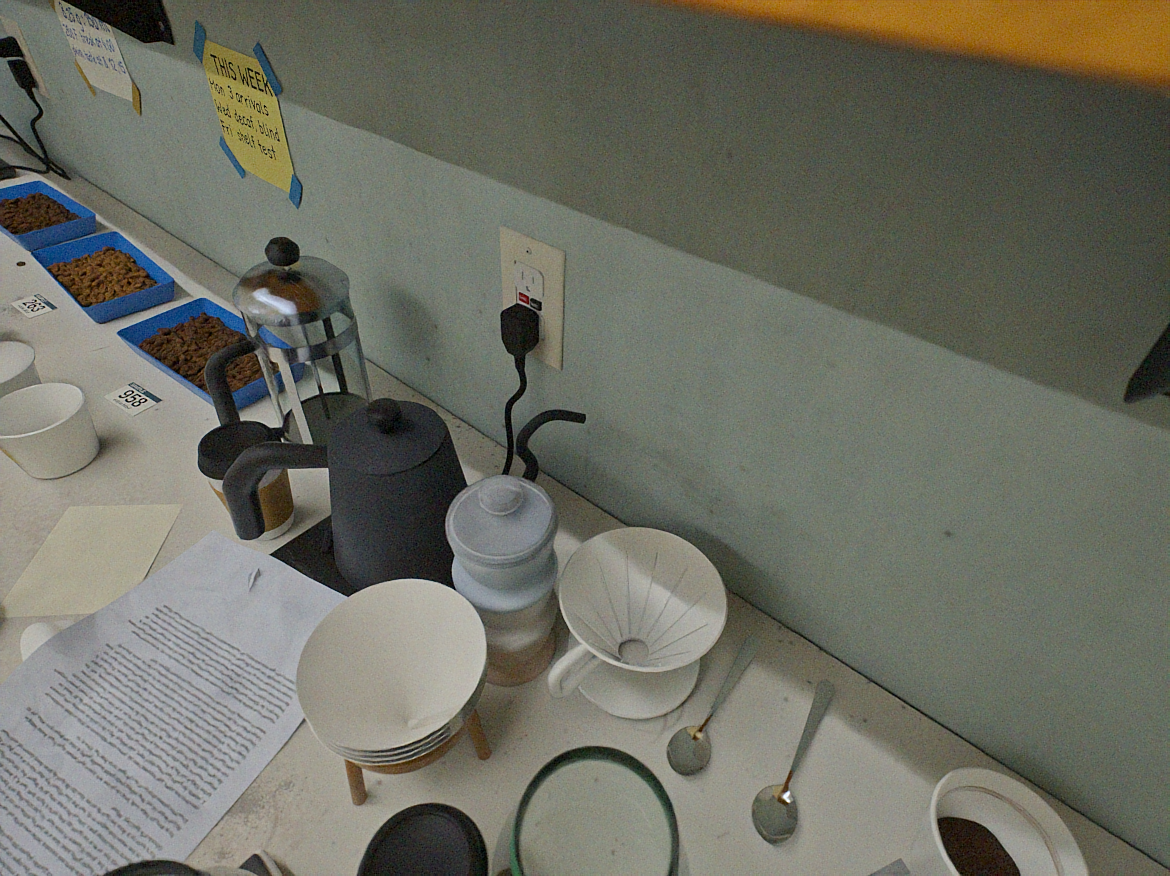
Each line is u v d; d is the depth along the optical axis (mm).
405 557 514
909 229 350
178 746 461
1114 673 396
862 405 418
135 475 659
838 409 431
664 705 491
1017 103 295
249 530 521
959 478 399
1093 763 436
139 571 571
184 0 709
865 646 519
